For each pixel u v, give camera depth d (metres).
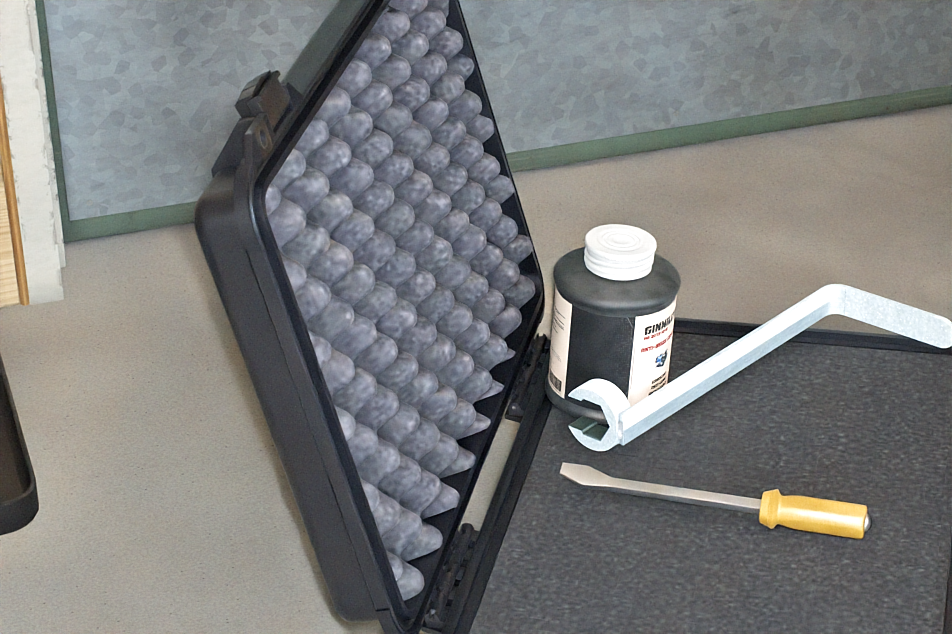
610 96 2.382
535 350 1.840
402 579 1.526
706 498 1.641
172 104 2.251
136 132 2.253
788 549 1.617
